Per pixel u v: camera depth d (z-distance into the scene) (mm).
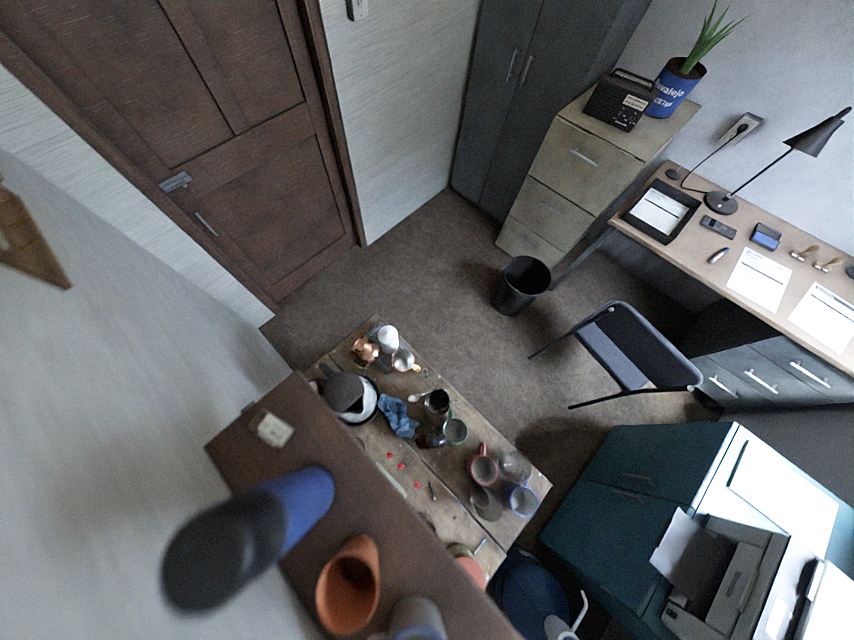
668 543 833
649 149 1218
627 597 880
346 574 399
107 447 329
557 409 1747
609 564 1011
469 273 2132
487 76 1597
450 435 937
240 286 1575
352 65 1190
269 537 233
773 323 1181
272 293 1897
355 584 388
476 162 2045
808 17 1029
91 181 866
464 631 383
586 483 1452
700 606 778
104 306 549
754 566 737
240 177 1246
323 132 1370
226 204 1283
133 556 267
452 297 2050
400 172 1897
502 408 1746
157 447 392
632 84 1169
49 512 239
